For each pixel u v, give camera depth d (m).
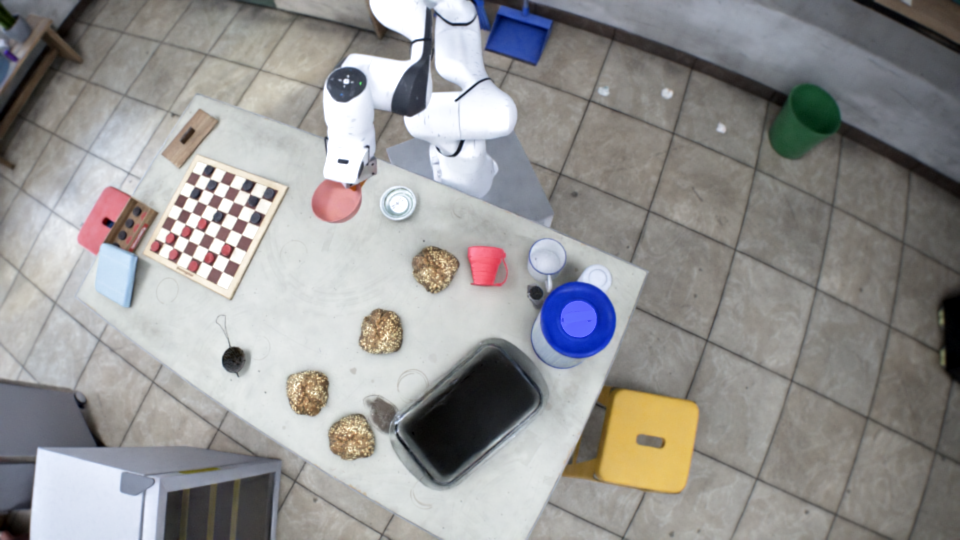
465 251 1.301
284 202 1.472
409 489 1.152
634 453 1.293
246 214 1.479
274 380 1.316
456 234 1.321
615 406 1.347
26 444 1.700
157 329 1.447
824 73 1.597
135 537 1.150
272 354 1.339
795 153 1.753
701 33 1.855
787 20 1.522
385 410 1.225
